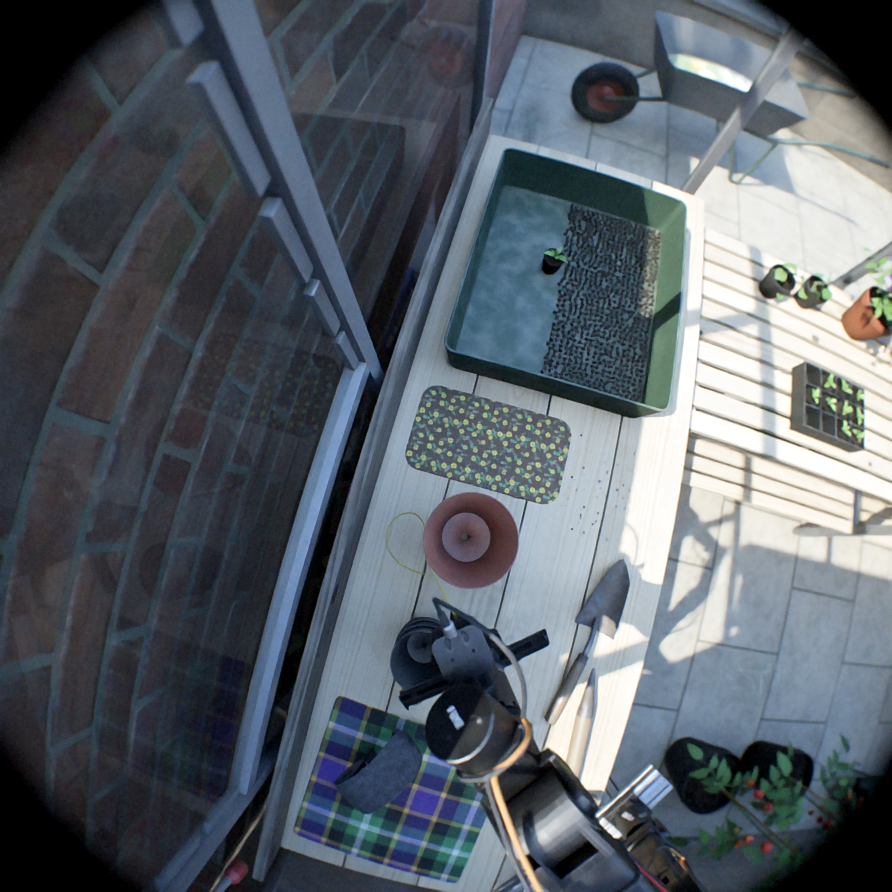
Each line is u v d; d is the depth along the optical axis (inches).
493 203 30.52
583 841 9.38
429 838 24.00
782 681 58.24
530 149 34.01
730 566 61.73
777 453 32.70
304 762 24.90
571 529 28.13
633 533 28.17
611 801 24.39
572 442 29.22
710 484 50.85
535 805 10.08
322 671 25.83
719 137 29.04
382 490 28.36
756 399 33.54
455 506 23.93
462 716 11.38
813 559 62.07
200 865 13.14
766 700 57.71
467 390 29.73
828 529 54.68
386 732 25.41
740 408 33.34
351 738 25.26
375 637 26.62
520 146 34.04
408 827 24.13
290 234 11.61
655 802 23.59
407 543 27.77
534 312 30.73
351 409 22.49
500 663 15.81
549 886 8.90
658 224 31.85
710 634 59.79
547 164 29.80
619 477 28.85
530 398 29.73
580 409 29.67
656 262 31.55
